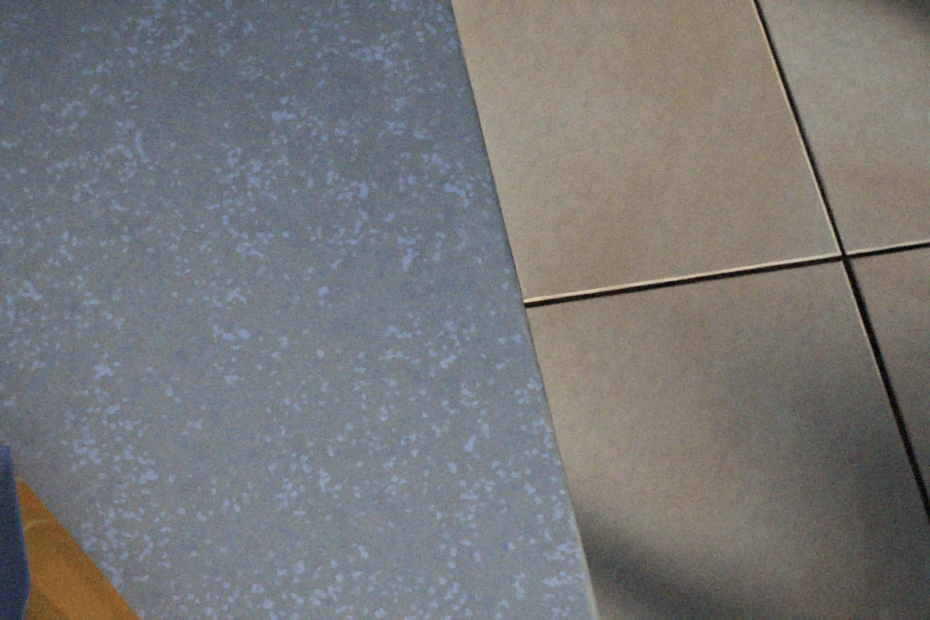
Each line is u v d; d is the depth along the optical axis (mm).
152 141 569
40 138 569
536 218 1665
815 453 1552
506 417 524
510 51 1759
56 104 576
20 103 576
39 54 586
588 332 1608
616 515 1522
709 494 1533
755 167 1696
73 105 576
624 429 1562
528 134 1711
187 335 535
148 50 587
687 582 1494
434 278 546
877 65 1757
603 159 1698
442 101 578
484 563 501
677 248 1651
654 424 1564
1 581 122
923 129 1720
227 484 512
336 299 542
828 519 1522
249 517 507
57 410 523
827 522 1521
